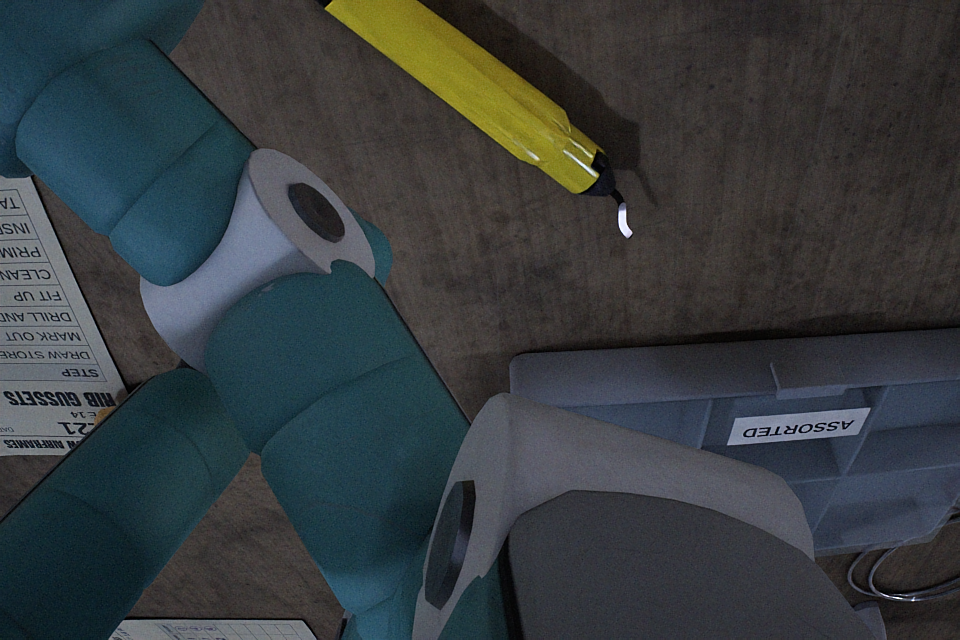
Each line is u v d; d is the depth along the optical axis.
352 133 0.285
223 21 0.251
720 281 0.341
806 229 0.319
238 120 0.279
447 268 0.334
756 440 0.362
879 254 0.329
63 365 0.377
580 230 0.320
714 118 0.280
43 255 0.323
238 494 0.467
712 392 0.347
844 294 0.347
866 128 0.281
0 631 0.052
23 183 0.294
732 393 0.346
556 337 0.366
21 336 0.361
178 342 0.053
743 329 0.364
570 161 0.270
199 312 0.052
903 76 0.264
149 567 0.067
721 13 0.250
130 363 0.378
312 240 0.052
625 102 0.276
